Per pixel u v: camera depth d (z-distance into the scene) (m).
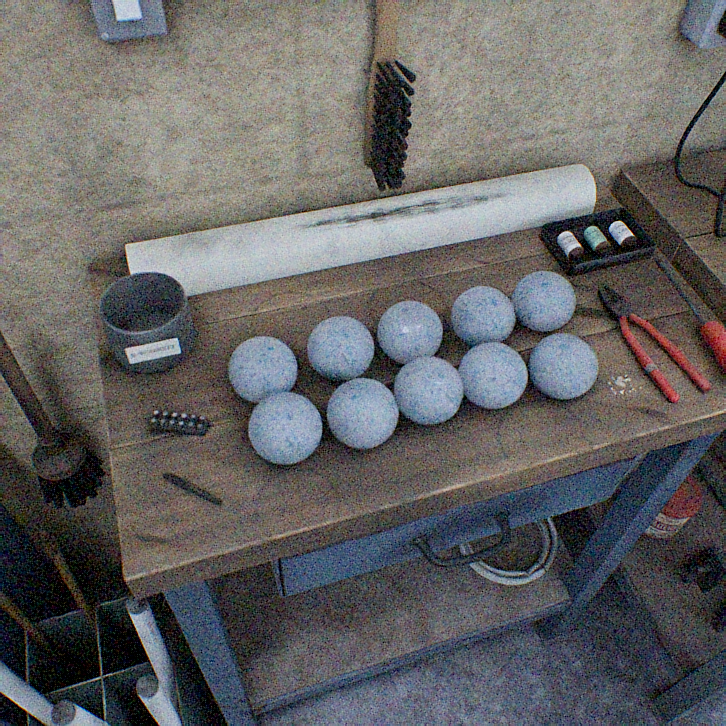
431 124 0.923
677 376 0.826
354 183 0.957
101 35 0.675
